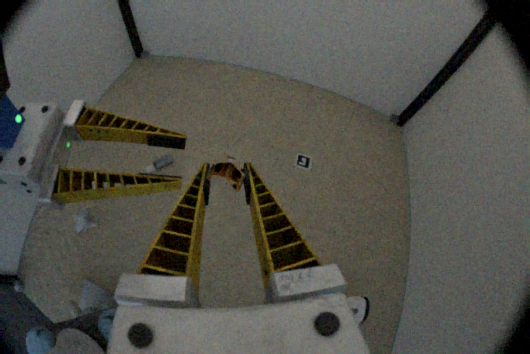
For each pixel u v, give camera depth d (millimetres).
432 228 391
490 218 217
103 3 341
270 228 98
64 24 263
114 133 126
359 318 356
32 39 195
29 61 221
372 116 629
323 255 435
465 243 270
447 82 375
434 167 429
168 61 641
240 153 511
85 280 335
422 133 501
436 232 372
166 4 437
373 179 526
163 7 448
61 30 266
